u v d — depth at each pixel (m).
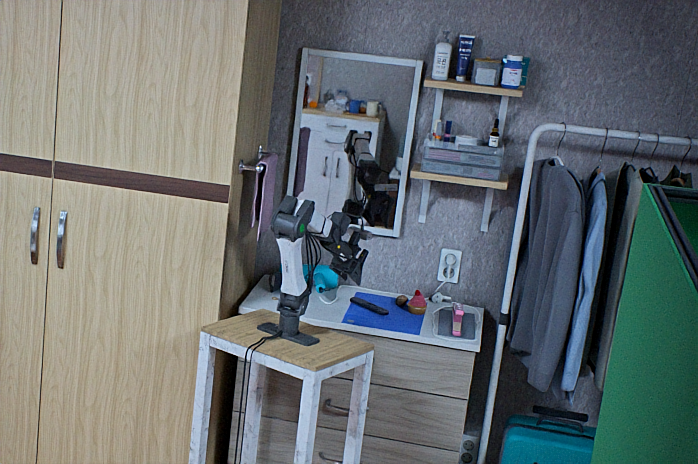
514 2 4.093
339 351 3.665
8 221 4.081
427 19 4.172
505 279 4.224
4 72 3.959
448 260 4.310
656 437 1.383
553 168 3.899
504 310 4.085
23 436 4.261
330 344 3.721
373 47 4.237
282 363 3.594
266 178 3.978
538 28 4.094
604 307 4.066
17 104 3.974
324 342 3.734
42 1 3.871
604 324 3.911
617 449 1.714
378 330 3.985
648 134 3.853
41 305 4.125
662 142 3.845
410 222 4.350
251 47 3.855
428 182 4.189
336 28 4.252
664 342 1.432
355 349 3.697
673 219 1.663
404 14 4.186
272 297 4.213
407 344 3.985
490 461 4.489
